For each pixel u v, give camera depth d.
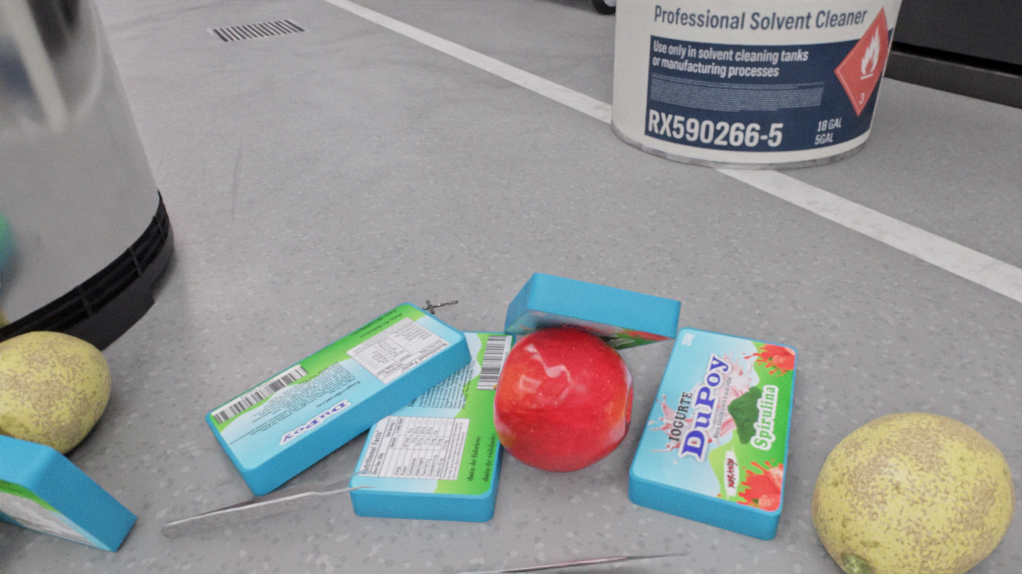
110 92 0.524
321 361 0.441
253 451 0.377
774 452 0.373
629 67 0.804
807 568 0.333
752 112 0.730
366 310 0.544
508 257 0.610
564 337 0.366
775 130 0.737
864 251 0.598
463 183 0.759
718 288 0.554
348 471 0.397
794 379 0.425
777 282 0.559
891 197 0.690
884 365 0.463
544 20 1.561
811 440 0.406
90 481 0.329
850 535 0.297
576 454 0.353
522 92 1.061
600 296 0.339
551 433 0.347
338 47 1.389
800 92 0.716
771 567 0.334
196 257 0.631
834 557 0.313
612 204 0.698
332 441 0.389
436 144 0.871
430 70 1.200
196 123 0.982
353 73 1.201
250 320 0.537
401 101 1.042
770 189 0.716
